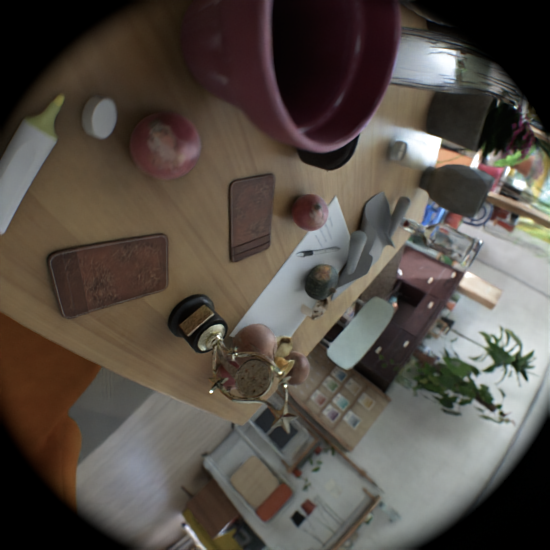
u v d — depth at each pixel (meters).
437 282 2.722
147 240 0.255
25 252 0.185
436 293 2.655
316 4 0.182
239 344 0.405
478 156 1.951
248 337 0.404
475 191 0.609
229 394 0.278
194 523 2.847
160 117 0.186
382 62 0.188
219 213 0.303
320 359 2.840
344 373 2.696
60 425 0.613
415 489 2.039
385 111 0.434
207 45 0.153
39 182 0.172
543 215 1.182
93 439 1.343
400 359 2.378
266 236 0.374
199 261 0.316
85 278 0.228
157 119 0.176
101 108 0.156
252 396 0.269
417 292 2.780
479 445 2.088
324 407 2.542
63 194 0.187
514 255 2.712
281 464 2.416
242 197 0.311
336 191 0.449
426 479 2.061
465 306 2.865
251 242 0.358
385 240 0.702
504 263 2.878
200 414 2.044
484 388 2.051
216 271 0.344
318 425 2.549
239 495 2.326
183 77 0.205
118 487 1.747
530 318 2.581
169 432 1.860
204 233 0.302
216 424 2.336
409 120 0.510
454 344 2.666
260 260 0.397
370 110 0.197
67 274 0.214
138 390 1.420
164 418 1.732
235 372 0.295
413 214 0.822
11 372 0.456
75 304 0.231
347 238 0.567
